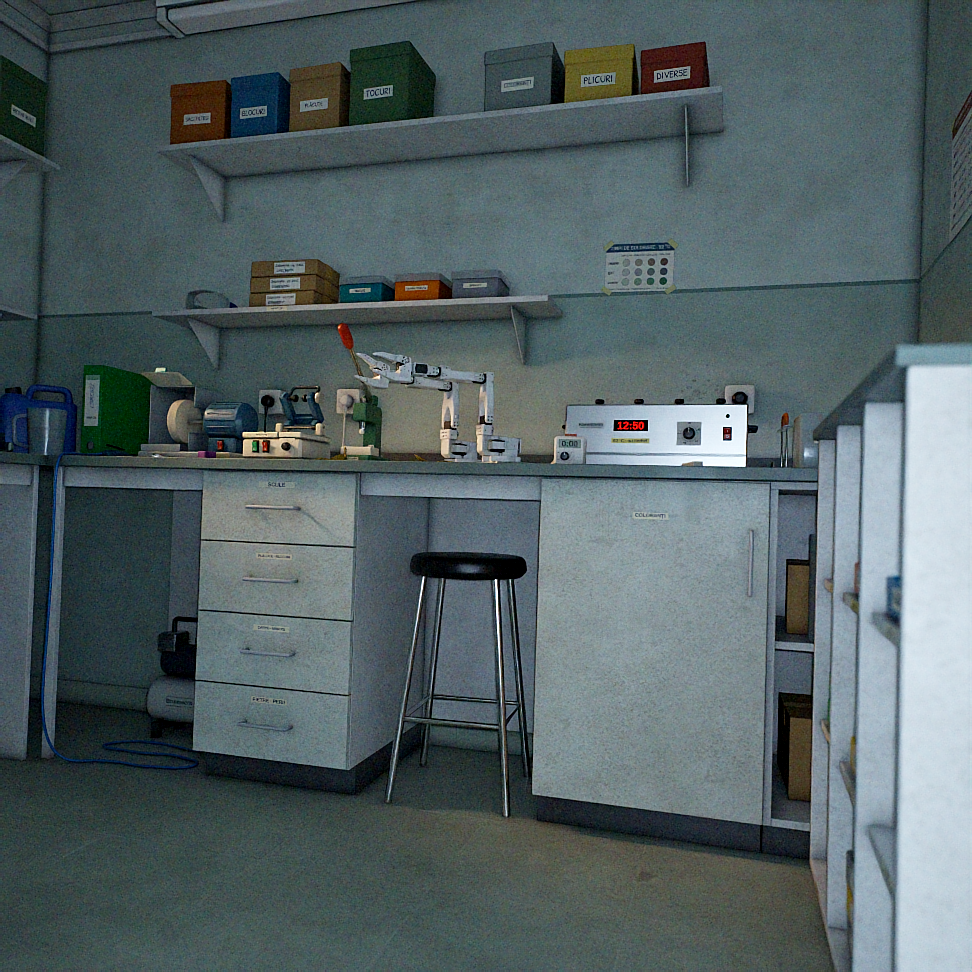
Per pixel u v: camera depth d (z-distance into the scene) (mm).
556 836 1995
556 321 2648
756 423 2469
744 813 1892
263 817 2057
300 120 2667
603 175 2618
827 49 2442
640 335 2572
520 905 1646
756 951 1505
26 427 2840
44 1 3107
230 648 2276
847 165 2418
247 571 2268
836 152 2427
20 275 3137
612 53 2386
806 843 1914
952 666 836
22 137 2856
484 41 2741
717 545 1923
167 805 2119
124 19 3140
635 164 2591
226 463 2270
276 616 2241
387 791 2181
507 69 2476
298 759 2210
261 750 2241
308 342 2894
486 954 1464
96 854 1821
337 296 2831
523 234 2686
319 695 2197
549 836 1994
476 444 2523
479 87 2741
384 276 2632
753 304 2481
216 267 3006
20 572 2457
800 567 2038
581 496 2015
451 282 2669
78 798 2150
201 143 2743
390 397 2802
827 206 2430
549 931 1550
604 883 1755
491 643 2649
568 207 2647
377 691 2355
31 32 3163
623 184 2599
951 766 834
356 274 2849
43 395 3207
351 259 2856
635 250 2583
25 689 2444
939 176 2163
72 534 3152
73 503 3155
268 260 2947
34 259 3197
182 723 2825
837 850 1404
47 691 2468
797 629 2037
